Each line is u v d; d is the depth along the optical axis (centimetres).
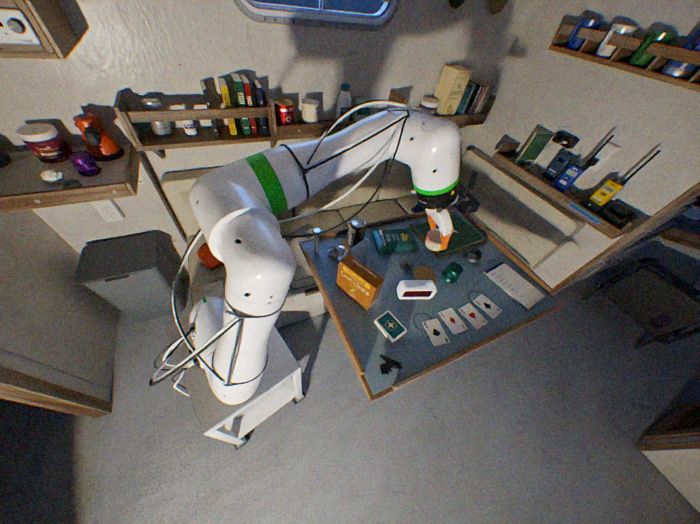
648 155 103.0
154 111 86.7
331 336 152.1
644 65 94.1
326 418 124.2
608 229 107.6
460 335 81.4
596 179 119.4
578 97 117.9
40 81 80.1
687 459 115.0
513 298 93.6
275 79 104.9
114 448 108.4
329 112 124.1
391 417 127.5
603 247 123.3
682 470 117.5
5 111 81.8
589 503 113.8
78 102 86.9
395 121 50.5
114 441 109.9
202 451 110.9
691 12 86.4
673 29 90.4
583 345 167.1
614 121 109.3
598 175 118.4
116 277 111.7
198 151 113.5
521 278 99.9
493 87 138.3
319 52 104.1
